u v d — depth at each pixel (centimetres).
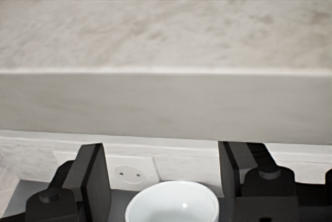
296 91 9.0
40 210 10.6
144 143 51.2
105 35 10.6
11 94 11.1
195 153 49.8
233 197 12.4
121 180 55.6
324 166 46.2
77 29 11.0
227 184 13.7
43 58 10.5
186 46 9.8
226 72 9.1
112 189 59.1
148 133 11.0
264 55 9.1
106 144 52.3
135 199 51.8
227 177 13.5
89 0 11.9
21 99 11.1
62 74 10.1
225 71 9.1
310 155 45.9
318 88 8.8
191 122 10.3
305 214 10.4
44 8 12.1
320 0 10.0
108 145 52.3
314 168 46.7
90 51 10.3
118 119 10.8
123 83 9.9
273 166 11.1
